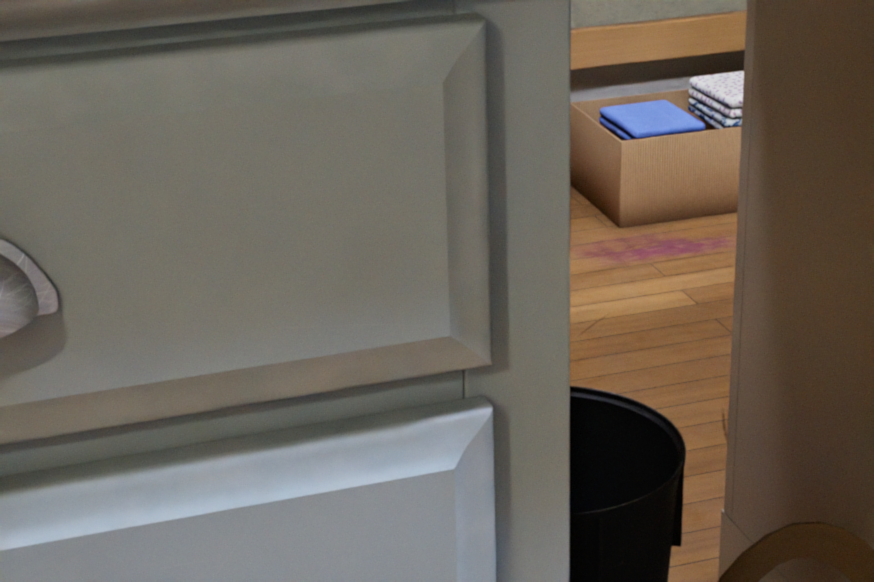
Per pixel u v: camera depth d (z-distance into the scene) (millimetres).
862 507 1383
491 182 600
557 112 597
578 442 1547
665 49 2859
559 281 624
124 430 593
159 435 598
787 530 980
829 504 1439
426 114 561
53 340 551
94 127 528
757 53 1447
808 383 1444
